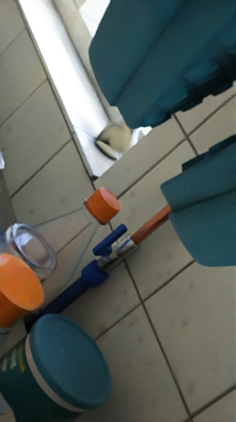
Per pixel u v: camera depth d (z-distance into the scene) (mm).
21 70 1157
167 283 794
